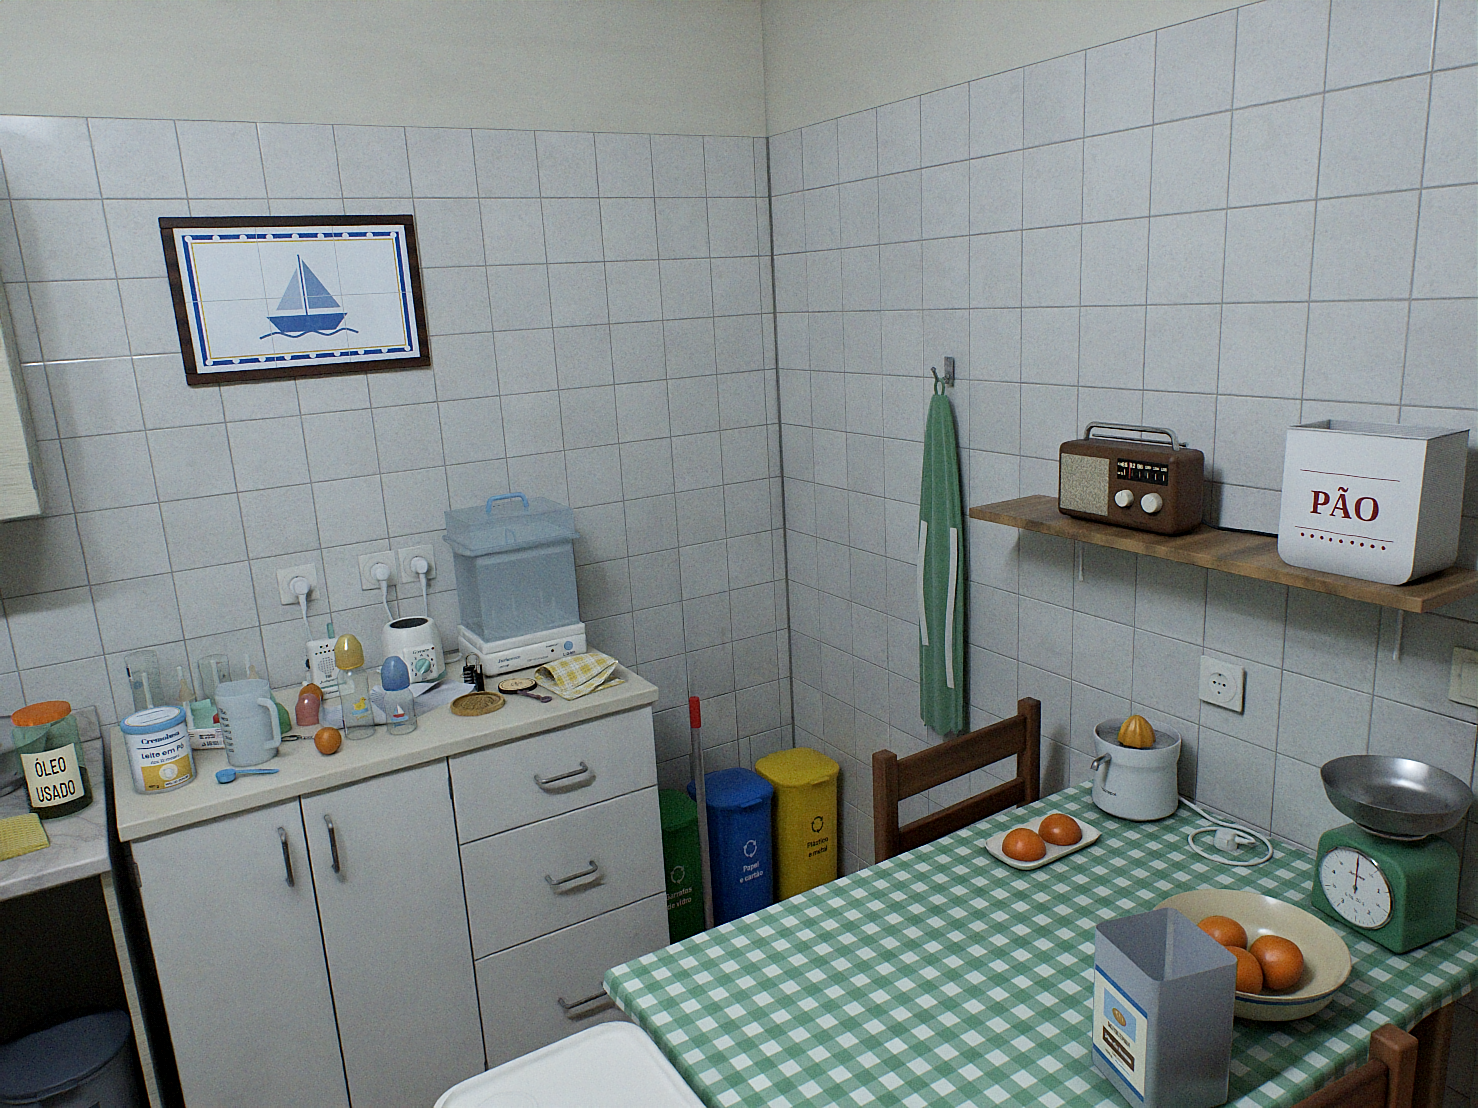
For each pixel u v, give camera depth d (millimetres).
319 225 2262
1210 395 1817
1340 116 1559
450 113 2378
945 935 1616
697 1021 1455
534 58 2452
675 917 2729
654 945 2414
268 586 2357
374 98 2292
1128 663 2066
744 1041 1411
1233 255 1738
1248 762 1874
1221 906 1560
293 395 2314
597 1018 2369
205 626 2305
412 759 2028
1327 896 1602
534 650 2425
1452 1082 1659
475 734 2087
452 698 2283
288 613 2389
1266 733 1834
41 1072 1890
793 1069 1356
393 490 2461
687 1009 1480
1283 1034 1371
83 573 2168
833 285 2660
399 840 2056
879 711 2800
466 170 2418
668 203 2688
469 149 2413
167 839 1838
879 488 2640
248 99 2170
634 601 2841
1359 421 1555
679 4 2610
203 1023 1925
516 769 2158
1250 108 1672
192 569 2273
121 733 2189
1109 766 1918
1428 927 1522
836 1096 1307
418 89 2335
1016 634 2315
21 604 2122
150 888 1838
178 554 2252
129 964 1812
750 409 2922
